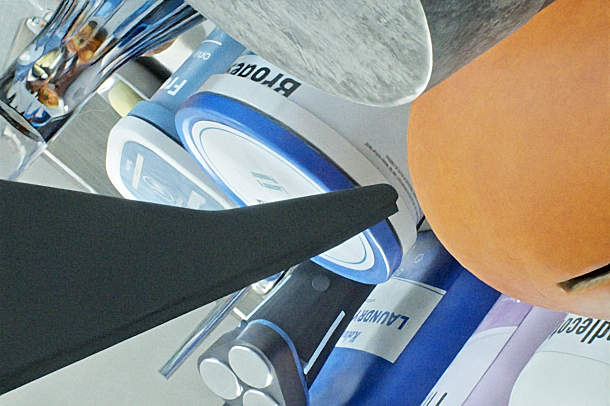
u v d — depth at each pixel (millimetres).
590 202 365
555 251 378
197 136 617
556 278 385
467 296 778
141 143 735
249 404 744
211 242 116
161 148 717
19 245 100
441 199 418
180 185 753
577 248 373
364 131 566
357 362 785
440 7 203
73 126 1439
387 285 831
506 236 391
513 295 429
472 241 414
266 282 979
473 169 397
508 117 383
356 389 769
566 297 390
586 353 541
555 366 550
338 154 557
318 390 796
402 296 802
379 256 583
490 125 390
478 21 213
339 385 781
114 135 751
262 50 269
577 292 385
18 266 99
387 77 232
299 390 736
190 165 717
